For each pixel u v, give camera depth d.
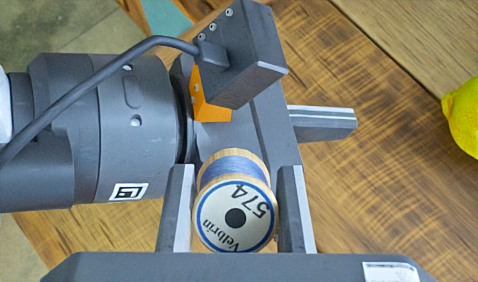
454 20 0.576
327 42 0.577
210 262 0.167
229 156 0.245
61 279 0.164
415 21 0.578
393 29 0.577
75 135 0.321
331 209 0.514
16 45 1.512
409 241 0.500
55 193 0.300
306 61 0.570
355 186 0.521
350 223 0.509
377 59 0.566
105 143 0.327
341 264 0.167
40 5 1.553
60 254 0.516
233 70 0.308
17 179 0.291
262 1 0.599
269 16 0.322
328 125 0.414
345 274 0.164
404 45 0.569
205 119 0.358
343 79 0.560
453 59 0.560
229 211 0.212
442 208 0.508
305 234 0.194
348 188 0.520
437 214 0.506
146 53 1.477
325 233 0.507
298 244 0.189
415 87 0.552
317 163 0.531
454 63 0.558
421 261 0.493
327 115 0.417
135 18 1.361
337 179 0.524
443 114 0.540
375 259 0.169
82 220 0.526
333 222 0.510
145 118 0.335
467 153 0.525
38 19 1.537
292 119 0.401
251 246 0.214
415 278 0.165
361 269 0.166
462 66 0.557
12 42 1.516
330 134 0.427
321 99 0.554
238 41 0.309
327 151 0.535
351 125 0.424
